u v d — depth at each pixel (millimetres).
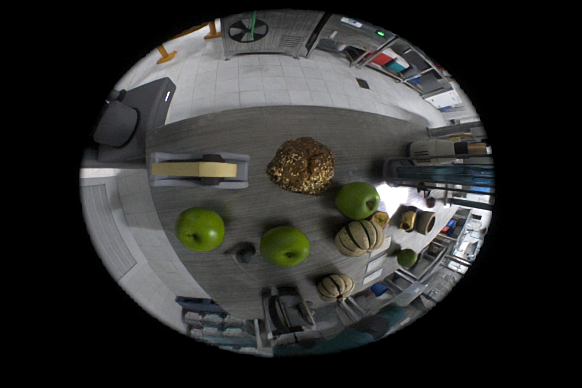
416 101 1447
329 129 243
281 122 223
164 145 180
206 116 193
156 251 835
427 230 315
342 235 218
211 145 202
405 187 312
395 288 1221
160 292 675
